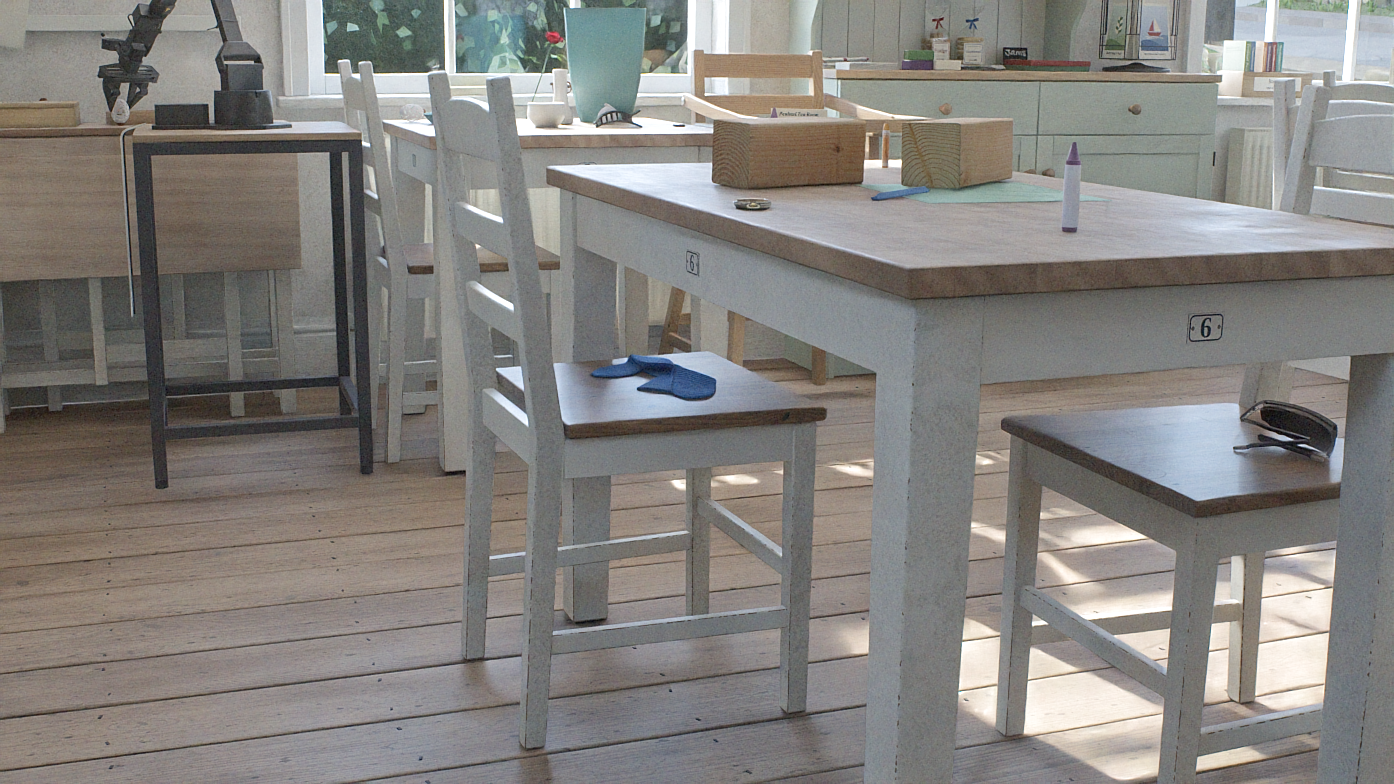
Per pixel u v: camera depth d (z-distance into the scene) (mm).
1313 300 1570
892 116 3783
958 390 1430
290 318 3939
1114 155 4648
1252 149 5115
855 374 4544
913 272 1367
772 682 2338
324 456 3580
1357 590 1709
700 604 2557
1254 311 1545
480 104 1988
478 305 2209
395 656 2418
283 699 2252
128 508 3163
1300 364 2800
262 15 4047
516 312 1980
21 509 3146
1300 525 1779
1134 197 2048
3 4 3791
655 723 2192
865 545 2986
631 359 2379
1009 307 1439
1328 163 2058
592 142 3354
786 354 4749
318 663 2385
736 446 2108
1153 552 2957
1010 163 2256
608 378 2294
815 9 4388
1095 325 1478
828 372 4475
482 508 2358
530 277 1960
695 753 2098
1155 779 2034
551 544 2047
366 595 2692
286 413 3992
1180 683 1763
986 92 4441
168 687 2286
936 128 2099
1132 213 1845
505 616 2604
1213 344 1535
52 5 3863
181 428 3289
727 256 1828
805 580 2186
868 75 4301
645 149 3422
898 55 4702
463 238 2259
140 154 3144
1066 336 1469
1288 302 1558
